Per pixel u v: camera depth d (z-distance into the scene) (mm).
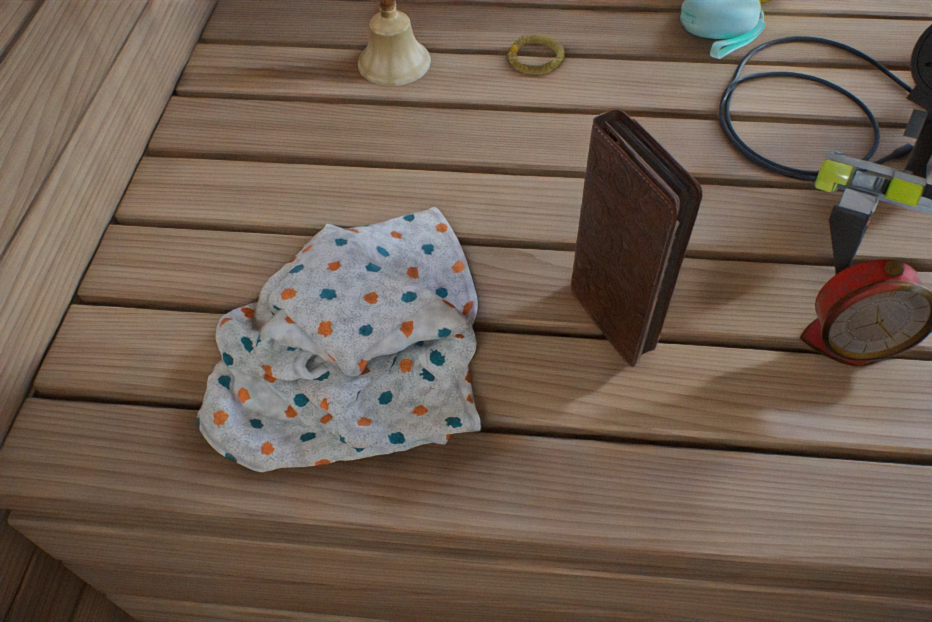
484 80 865
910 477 581
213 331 675
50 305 673
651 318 584
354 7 954
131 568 703
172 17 861
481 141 808
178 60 882
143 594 765
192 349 664
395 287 613
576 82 860
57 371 655
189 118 840
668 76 862
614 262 592
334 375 600
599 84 857
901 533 557
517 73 871
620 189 540
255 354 613
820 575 558
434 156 796
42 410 634
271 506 580
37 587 680
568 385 634
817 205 744
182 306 704
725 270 700
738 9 844
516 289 694
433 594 682
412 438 583
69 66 679
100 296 704
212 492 588
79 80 695
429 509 575
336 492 585
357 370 582
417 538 578
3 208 606
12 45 609
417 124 826
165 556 658
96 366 657
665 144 798
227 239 737
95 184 731
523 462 596
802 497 574
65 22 669
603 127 551
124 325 681
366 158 799
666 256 528
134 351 664
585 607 658
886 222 729
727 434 606
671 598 616
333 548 607
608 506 573
